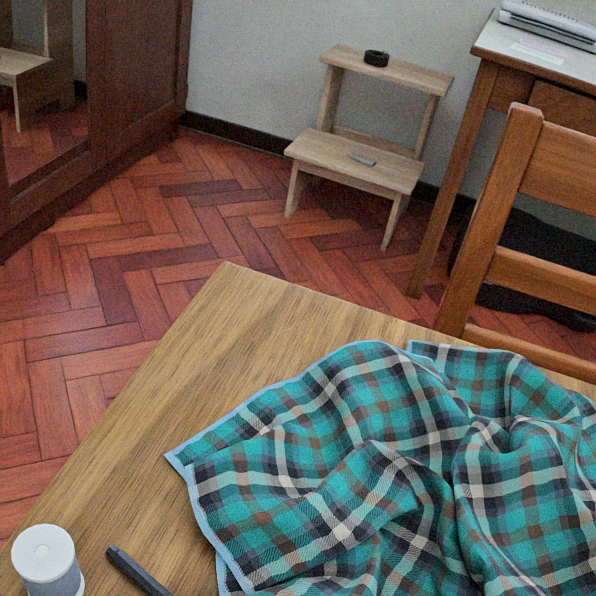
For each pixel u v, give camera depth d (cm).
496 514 32.4
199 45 214.4
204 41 212.8
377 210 209.4
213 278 49.3
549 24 147.7
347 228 197.2
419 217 210.5
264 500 31.8
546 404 39.9
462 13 177.1
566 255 178.0
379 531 32.3
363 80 201.4
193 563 30.7
